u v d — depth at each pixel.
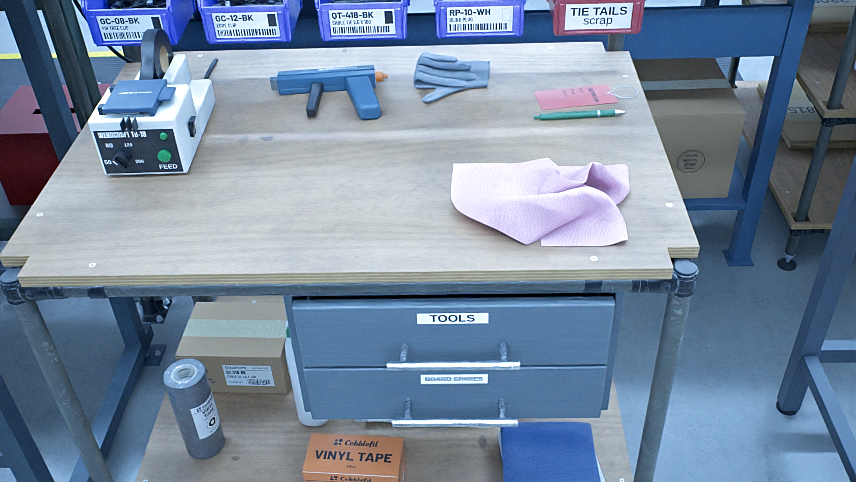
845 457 1.609
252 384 1.654
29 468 1.531
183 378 1.490
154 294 1.072
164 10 1.305
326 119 1.323
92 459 1.286
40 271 1.056
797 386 1.865
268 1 1.329
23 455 1.508
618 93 1.354
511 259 1.041
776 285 2.262
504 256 1.046
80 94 1.851
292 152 1.251
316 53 1.506
